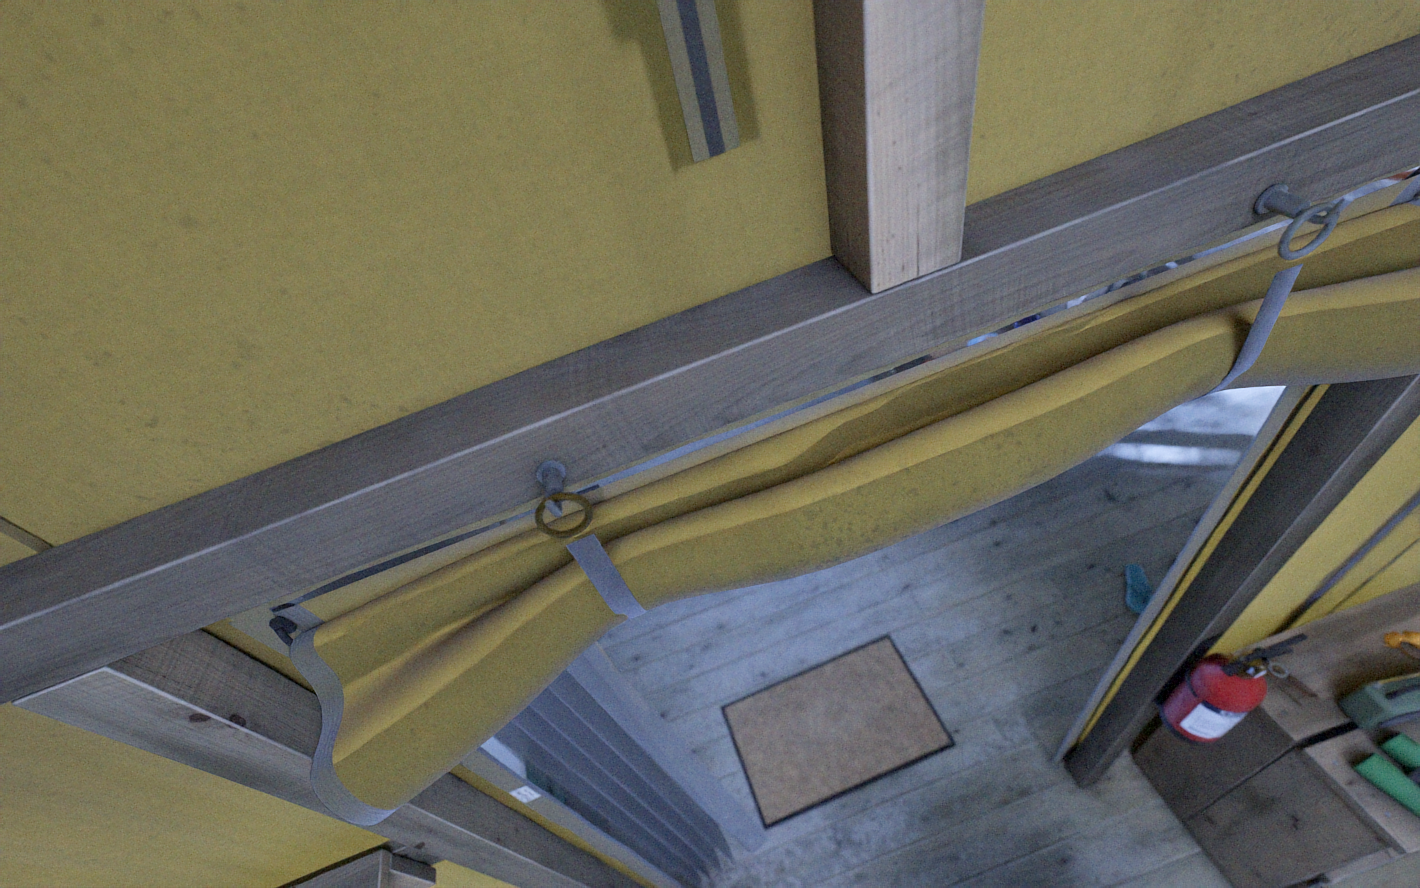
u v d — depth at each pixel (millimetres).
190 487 508
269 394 477
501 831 969
